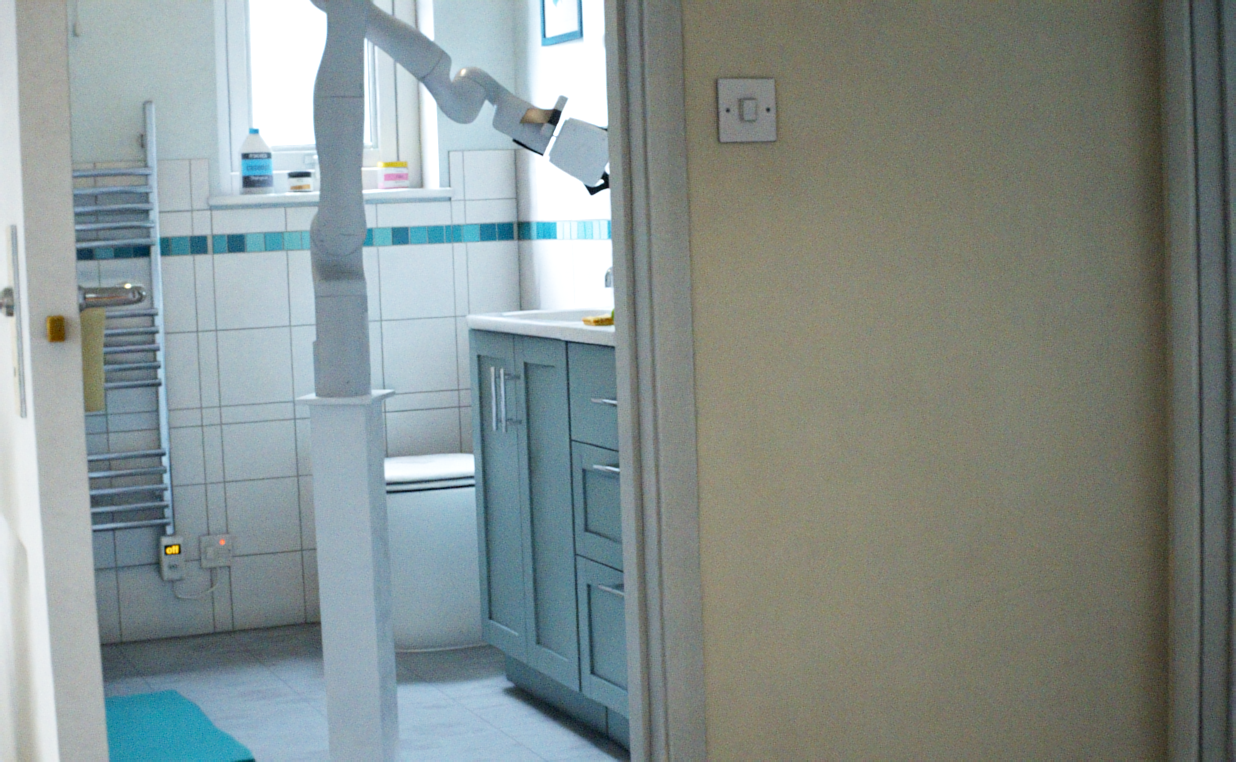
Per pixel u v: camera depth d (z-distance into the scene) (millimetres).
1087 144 2949
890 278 2825
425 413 5496
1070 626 2985
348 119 3419
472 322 4512
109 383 5058
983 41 2867
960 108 2857
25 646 1714
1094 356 2975
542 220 5399
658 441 2690
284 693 4589
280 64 5470
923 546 2872
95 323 5020
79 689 1516
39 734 1666
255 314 5291
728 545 2746
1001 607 2933
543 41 5286
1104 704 3021
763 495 2763
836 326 2794
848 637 2830
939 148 2846
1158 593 3050
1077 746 3005
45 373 1494
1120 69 2967
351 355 3457
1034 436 2939
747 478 2752
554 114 3552
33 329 1488
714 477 2732
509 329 4290
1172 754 3067
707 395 2720
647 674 2756
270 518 5337
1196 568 2976
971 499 2900
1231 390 2967
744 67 2716
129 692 4624
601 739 4110
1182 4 2913
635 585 2747
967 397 2888
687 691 2718
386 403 5450
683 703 2717
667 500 2693
